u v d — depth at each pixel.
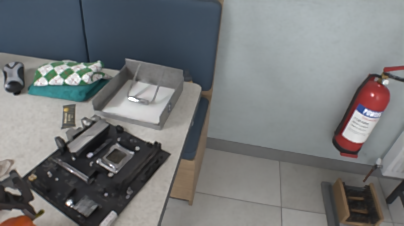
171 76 0.813
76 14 1.161
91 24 1.179
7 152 0.577
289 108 1.383
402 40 1.062
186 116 0.744
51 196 0.506
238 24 1.146
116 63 1.278
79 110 0.717
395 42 1.074
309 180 1.532
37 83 0.744
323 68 1.212
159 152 0.629
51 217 0.476
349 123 1.221
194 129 1.120
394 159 1.358
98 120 0.670
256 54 1.222
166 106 0.693
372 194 1.342
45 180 0.532
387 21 1.027
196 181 1.360
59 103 0.730
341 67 1.193
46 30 1.225
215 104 1.441
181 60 1.222
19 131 0.632
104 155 0.594
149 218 0.503
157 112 0.736
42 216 0.475
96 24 1.175
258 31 1.152
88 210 0.487
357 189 1.503
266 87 1.325
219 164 1.562
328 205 1.404
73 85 0.747
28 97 0.735
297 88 1.301
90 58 1.286
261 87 1.330
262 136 1.535
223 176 1.498
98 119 0.669
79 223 0.472
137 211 0.511
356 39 1.100
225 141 1.589
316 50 1.163
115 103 0.746
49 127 0.655
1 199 0.361
